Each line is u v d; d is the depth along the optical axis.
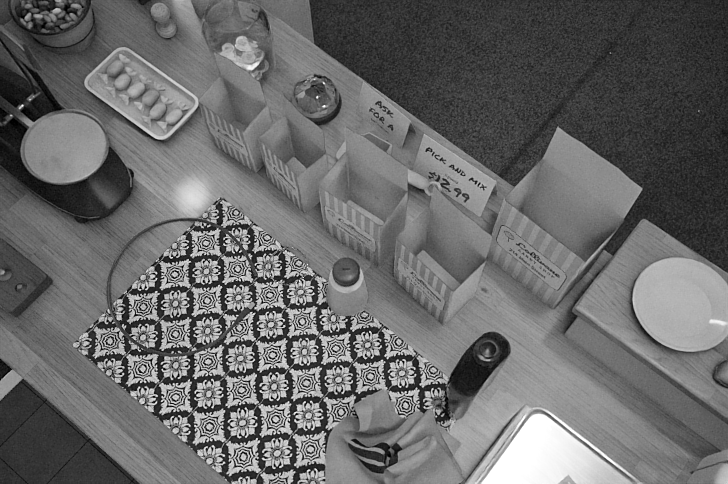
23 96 1.248
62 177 1.120
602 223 1.079
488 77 2.414
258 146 1.224
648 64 2.426
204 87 1.329
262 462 1.115
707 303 1.053
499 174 2.300
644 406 1.144
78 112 1.154
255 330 1.181
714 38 2.456
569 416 1.139
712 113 2.367
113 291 1.204
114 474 2.008
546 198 1.138
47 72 1.336
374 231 1.098
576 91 2.395
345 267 1.099
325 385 1.152
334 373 1.159
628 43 2.453
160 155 1.284
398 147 1.290
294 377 1.157
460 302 1.144
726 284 1.044
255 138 1.200
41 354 1.171
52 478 2.006
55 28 1.289
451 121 2.361
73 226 1.241
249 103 1.213
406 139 1.296
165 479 1.109
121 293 1.203
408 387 1.151
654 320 1.044
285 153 1.252
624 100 2.384
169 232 1.238
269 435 1.128
